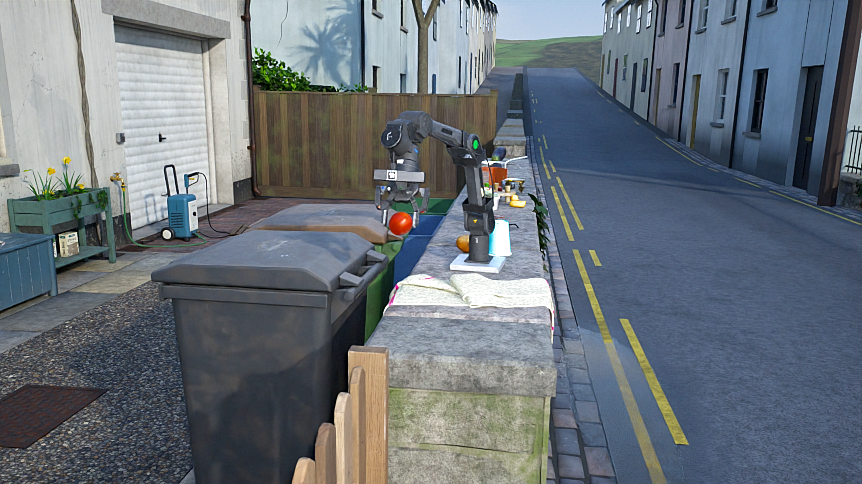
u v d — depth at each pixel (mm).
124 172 6756
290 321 1844
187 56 8563
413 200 1714
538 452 1462
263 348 1878
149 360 3911
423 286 1954
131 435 3063
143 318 4629
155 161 7913
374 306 2472
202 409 1959
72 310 4769
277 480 1978
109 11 6425
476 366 1432
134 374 3717
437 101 9489
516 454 1470
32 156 5497
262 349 1879
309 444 1931
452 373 1441
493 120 9439
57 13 5732
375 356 1326
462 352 1471
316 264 1849
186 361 1928
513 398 1441
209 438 1979
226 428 1962
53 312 4721
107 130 6457
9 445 2968
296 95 9715
